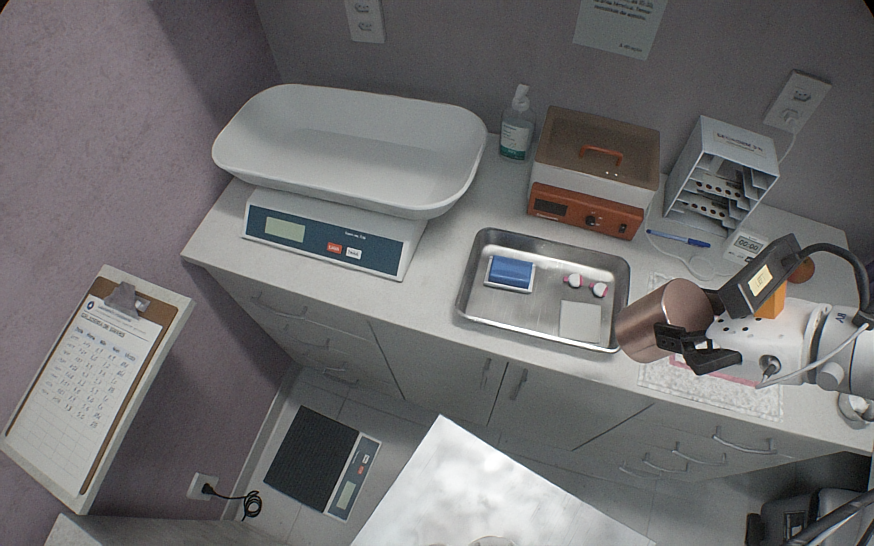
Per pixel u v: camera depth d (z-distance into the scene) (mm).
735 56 637
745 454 847
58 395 569
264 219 850
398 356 1016
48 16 469
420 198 805
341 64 973
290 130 932
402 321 767
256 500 1395
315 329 1066
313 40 931
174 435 1002
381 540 667
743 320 360
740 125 745
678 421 792
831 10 501
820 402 631
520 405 1039
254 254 861
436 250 840
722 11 583
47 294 596
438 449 742
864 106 592
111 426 544
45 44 480
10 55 438
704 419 740
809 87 607
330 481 1386
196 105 822
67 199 596
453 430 758
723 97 713
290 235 839
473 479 712
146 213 777
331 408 1566
